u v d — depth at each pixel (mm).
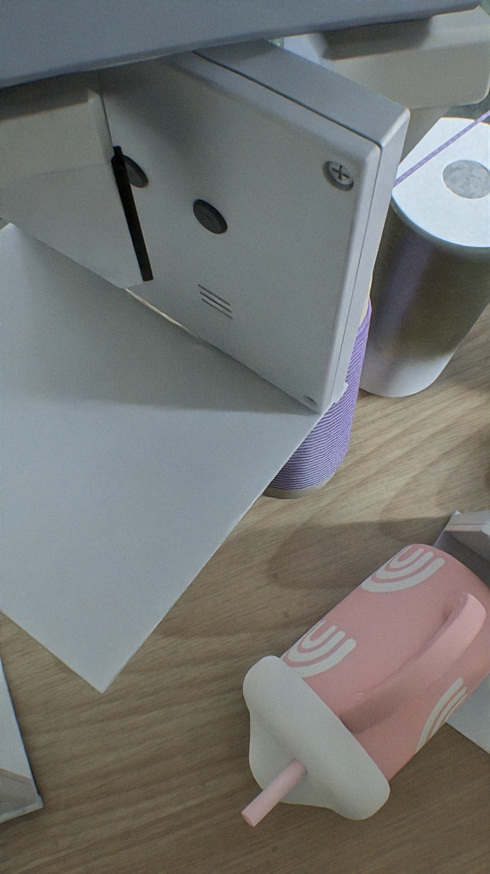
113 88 92
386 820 297
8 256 175
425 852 292
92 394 157
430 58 84
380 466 360
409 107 90
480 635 263
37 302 168
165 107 89
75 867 284
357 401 374
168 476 149
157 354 165
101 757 302
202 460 152
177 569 139
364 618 267
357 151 75
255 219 100
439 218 234
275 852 290
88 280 173
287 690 249
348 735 238
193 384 161
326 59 81
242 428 157
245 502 148
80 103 78
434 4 72
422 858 291
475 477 360
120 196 100
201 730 308
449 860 291
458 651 221
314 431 271
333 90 77
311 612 330
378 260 266
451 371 383
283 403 162
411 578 275
